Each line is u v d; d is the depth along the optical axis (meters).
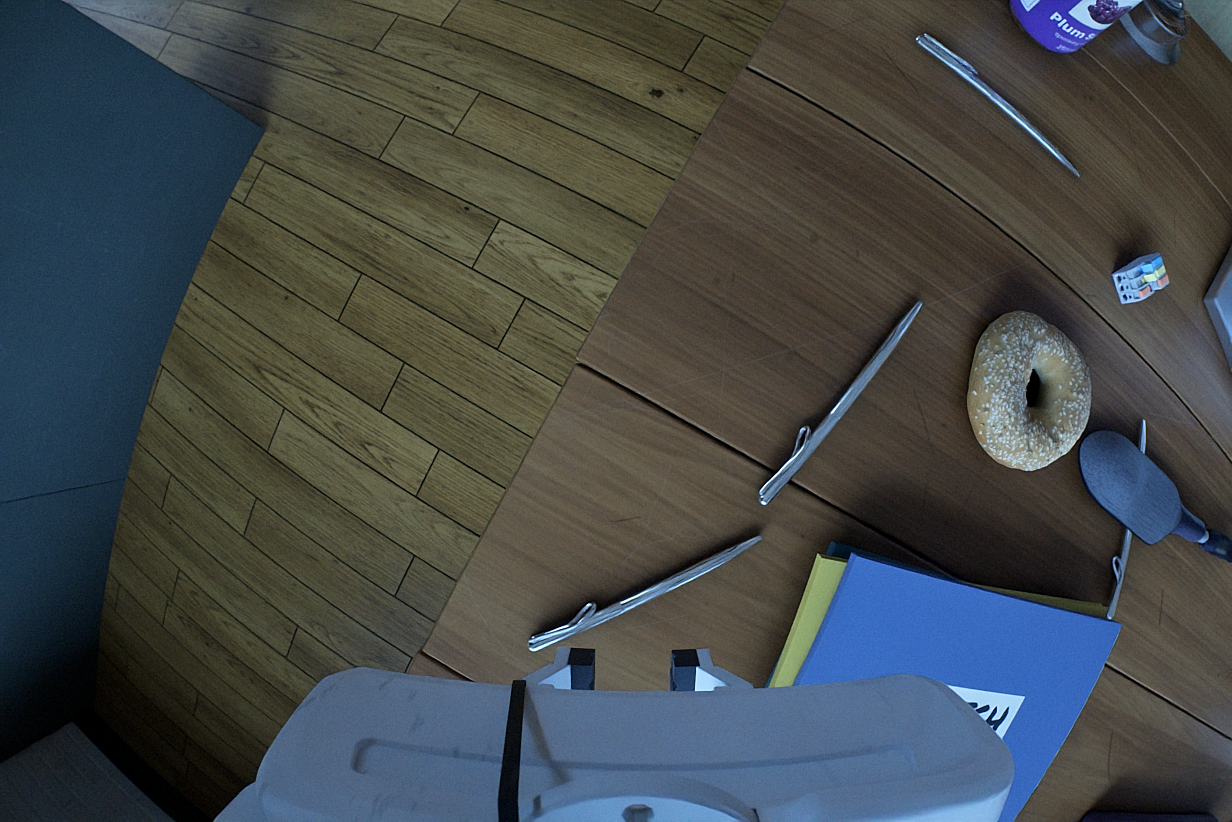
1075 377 0.233
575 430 0.276
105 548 1.092
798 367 0.268
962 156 0.257
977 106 0.255
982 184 0.257
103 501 1.041
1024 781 0.235
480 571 0.281
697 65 0.990
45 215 0.614
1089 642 0.230
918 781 0.087
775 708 0.138
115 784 1.006
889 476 0.266
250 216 1.061
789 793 0.104
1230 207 0.239
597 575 0.277
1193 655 0.250
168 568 1.106
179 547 1.100
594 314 1.018
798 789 0.105
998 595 0.235
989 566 0.263
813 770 0.111
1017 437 0.235
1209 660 0.248
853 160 0.262
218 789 1.129
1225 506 0.246
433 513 1.049
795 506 0.270
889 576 0.238
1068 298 0.255
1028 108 0.252
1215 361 0.245
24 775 0.766
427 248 1.035
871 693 0.139
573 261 1.018
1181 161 0.242
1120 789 0.256
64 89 0.528
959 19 0.253
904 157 0.261
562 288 1.021
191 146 0.874
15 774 0.742
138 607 1.121
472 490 1.042
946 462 0.264
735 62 0.985
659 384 0.273
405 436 1.049
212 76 1.063
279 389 1.065
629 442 0.274
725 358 0.270
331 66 1.039
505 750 0.110
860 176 0.262
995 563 0.263
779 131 0.264
